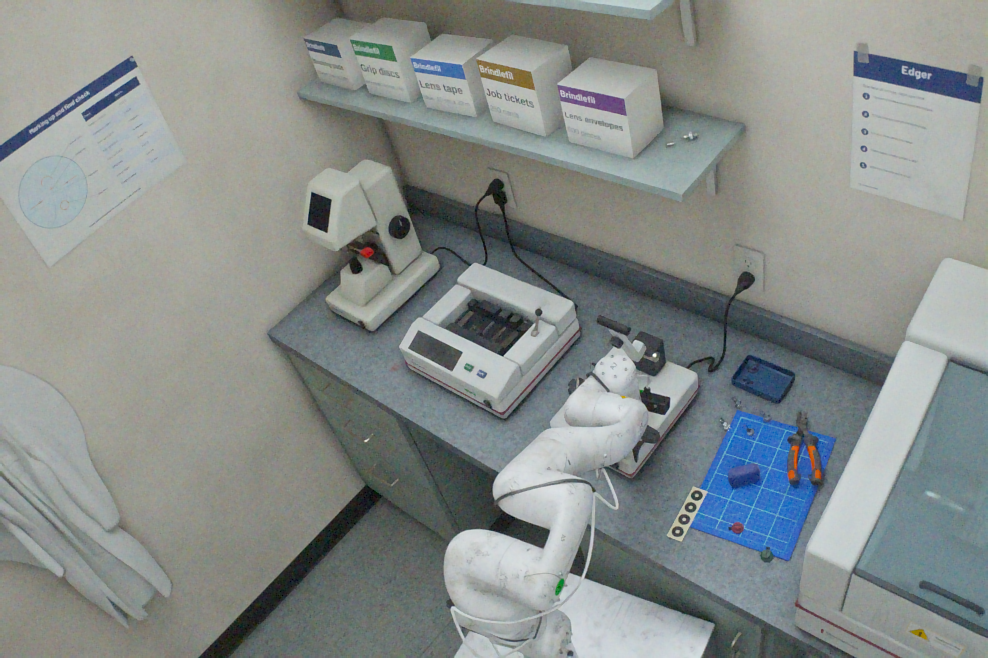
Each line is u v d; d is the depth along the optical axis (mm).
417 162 2345
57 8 1513
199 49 1804
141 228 1850
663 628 1572
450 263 2276
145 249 1877
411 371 2012
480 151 2103
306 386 2428
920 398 1142
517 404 1836
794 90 1348
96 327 1838
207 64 1835
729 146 1451
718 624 1561
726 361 1802
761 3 1275
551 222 2107
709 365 1798
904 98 1207
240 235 2079
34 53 1511
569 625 1339
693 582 1451
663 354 1717
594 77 1457
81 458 1892
